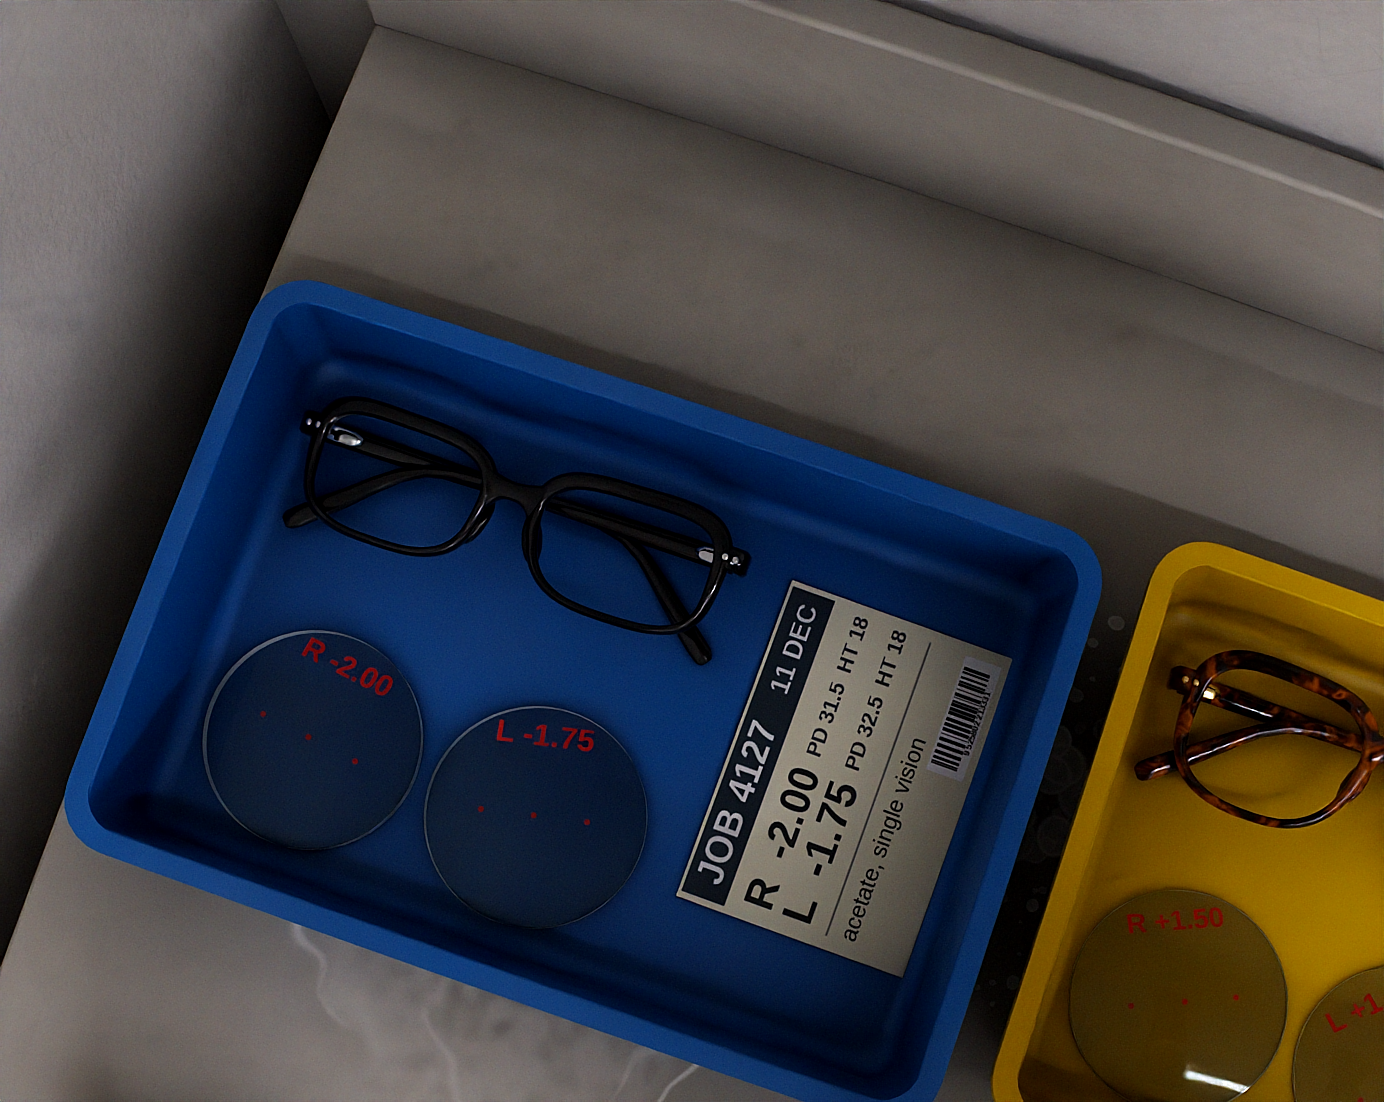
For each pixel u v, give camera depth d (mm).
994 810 490
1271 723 512
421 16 533
